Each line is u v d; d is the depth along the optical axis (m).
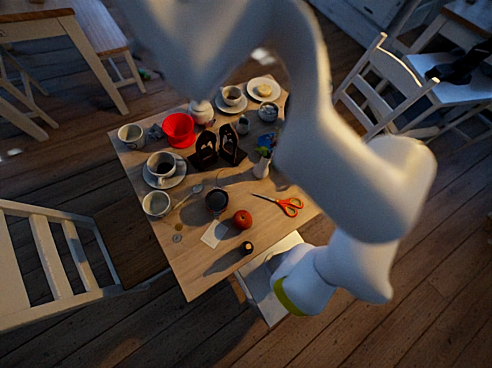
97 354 1.091
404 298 1.362
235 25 0.185
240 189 0.744
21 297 0.508
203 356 1.125
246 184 0.755
